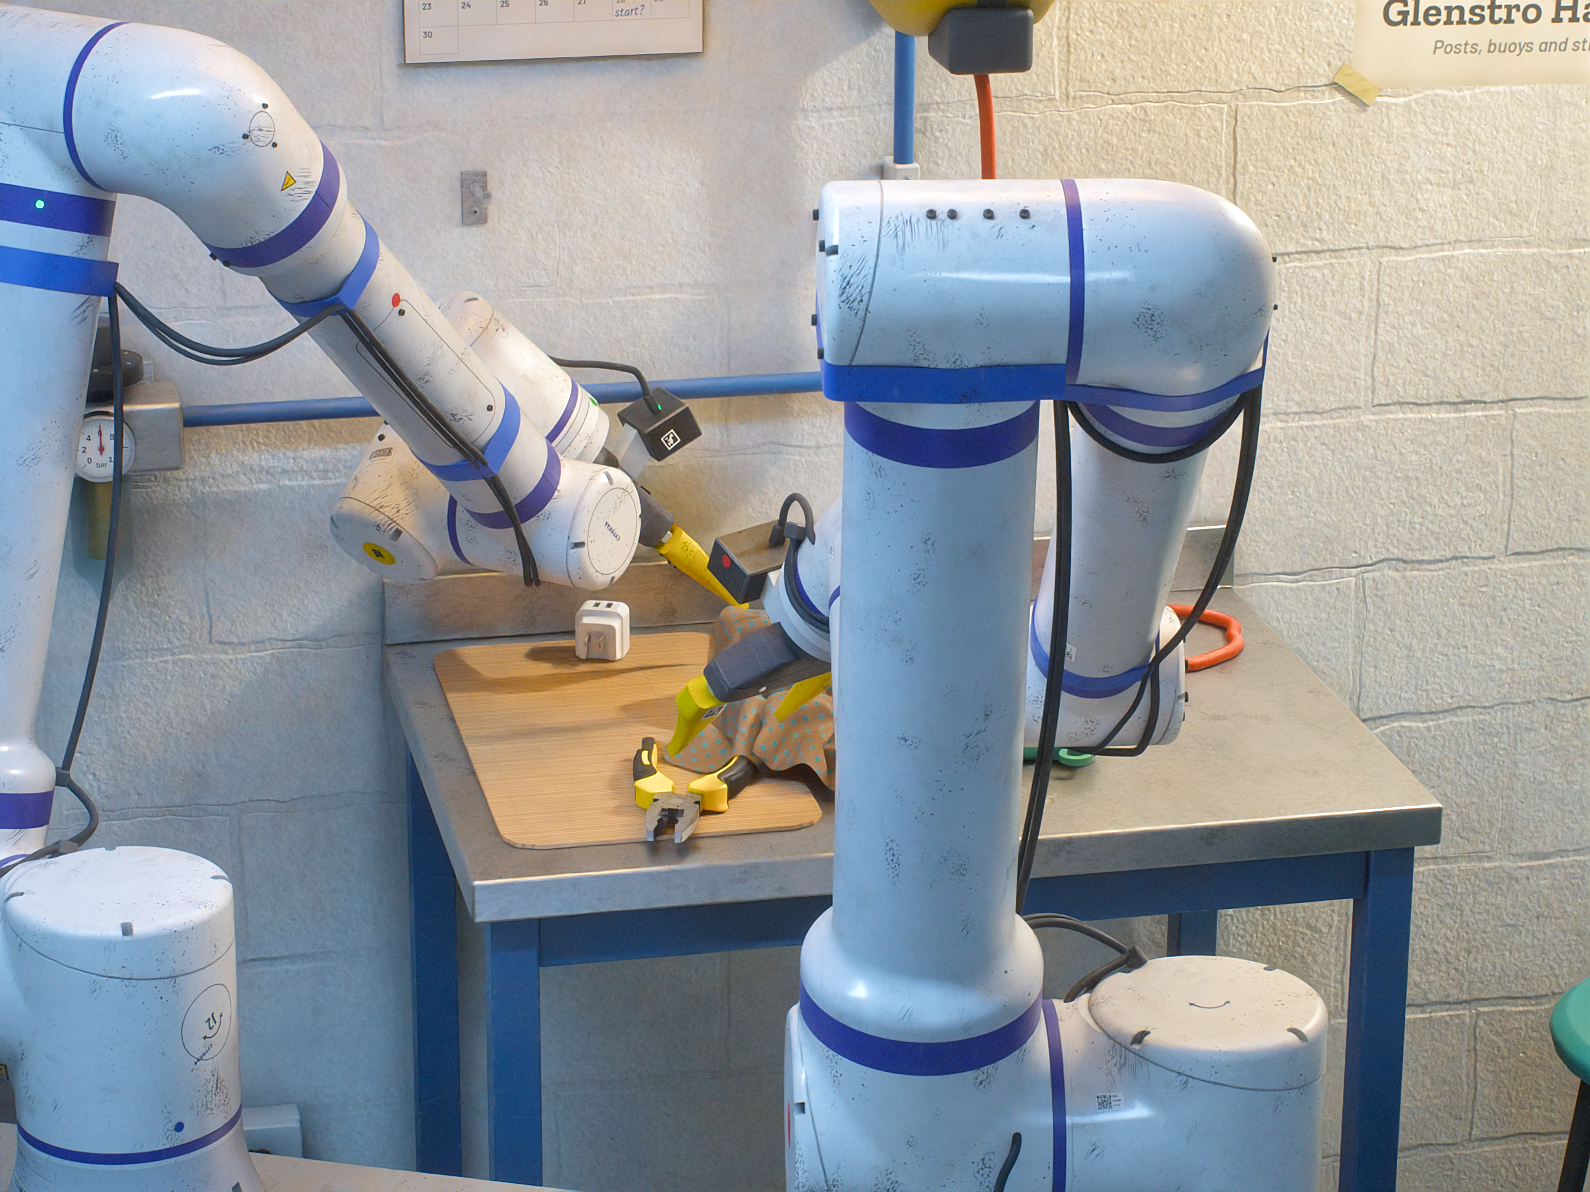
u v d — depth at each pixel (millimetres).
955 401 2451
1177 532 2722
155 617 3654
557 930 3240
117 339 3040
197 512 3633
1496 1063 4093
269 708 3703
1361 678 3930
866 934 2654
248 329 3592
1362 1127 3446
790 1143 2764
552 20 3557
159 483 3617
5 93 2959
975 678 2551
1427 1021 4062
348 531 3431
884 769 2586
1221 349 2458
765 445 3728
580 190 3619
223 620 3668
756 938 3280
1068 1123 2709
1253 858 3329
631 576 3717
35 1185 2945
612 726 3492
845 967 2675
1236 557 3863
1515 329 3854
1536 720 3985
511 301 3636
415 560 3422
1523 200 3816
